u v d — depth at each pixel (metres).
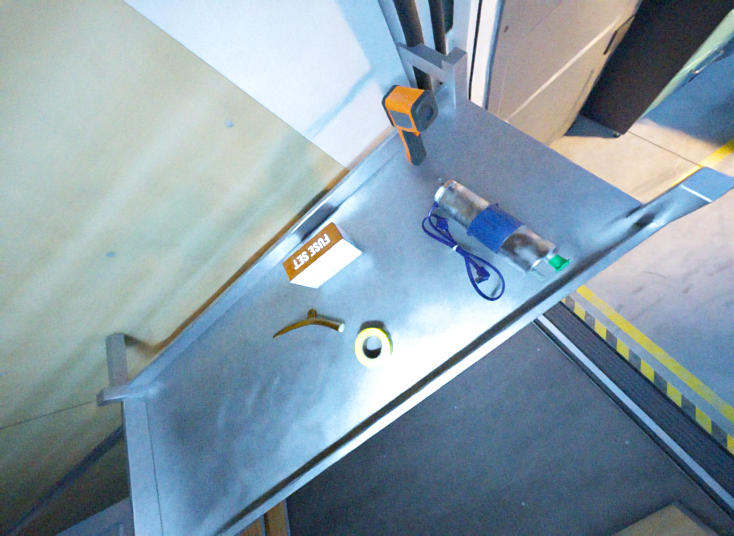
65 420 0.749
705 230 1.133
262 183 0.508
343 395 0.381
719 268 1.085
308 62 0.380
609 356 1.155
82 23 0.233
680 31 0.918
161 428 0.519
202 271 0.605
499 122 0.393
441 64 0.395
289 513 1.558
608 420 1.102
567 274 0.307
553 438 1.159
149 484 0.477
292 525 1.532
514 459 1.195
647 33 0.992
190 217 0.467
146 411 0.549
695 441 0.991
